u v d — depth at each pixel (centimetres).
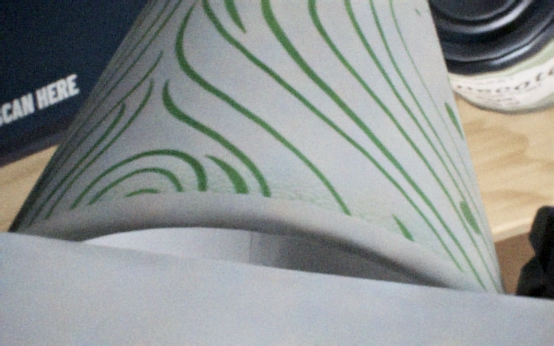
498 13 40.6
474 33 40.9
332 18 15.7
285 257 20.7
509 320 8.7
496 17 40.5
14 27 58.3
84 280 8.3
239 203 11.0
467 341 8.3
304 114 13.1
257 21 15.2
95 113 14.5
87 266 8.6
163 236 20.0
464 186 14.2
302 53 14.5
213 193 11.1
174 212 11.0
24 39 57.9
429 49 17.3
